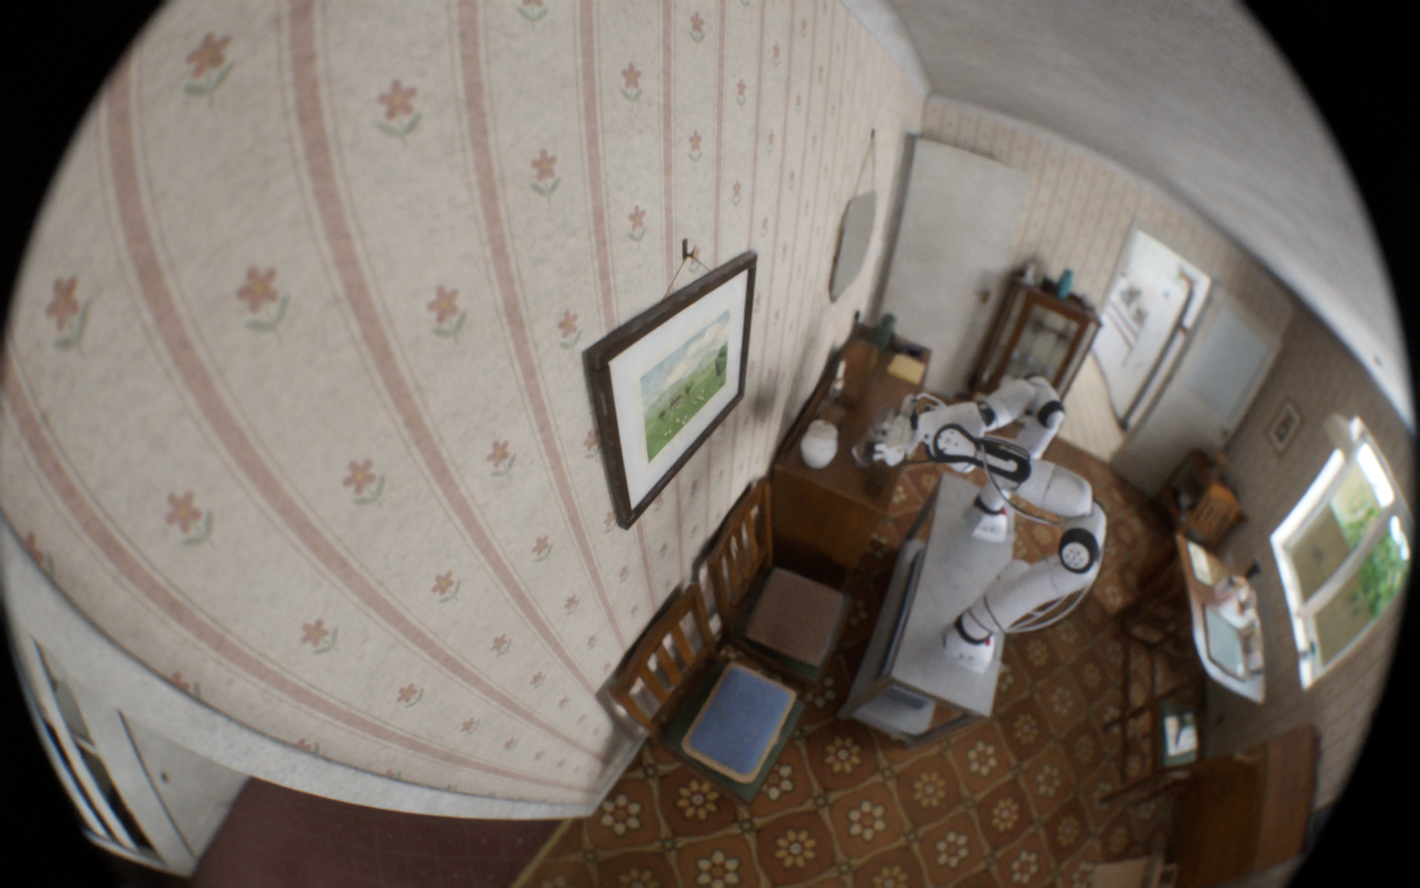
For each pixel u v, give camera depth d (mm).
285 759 219
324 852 930
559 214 355
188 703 127
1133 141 832
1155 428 2277
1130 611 1718
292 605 239
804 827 1331
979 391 2984
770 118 591
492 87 223
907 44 971
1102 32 260
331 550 269
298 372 203
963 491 1723
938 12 579
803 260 1038
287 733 234
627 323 527
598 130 337
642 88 348
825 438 1438
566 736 865
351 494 276
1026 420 3116
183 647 136
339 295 211
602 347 481
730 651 1891
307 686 259
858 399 1790
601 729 1071
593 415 544
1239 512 1409
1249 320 1183
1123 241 1772
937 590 1390
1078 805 1146
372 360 256
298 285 179
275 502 211
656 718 1165
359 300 227
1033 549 2245
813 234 1029
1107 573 2069
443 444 351
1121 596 1933
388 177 200
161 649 115
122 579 86
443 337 308
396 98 168
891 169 1702
